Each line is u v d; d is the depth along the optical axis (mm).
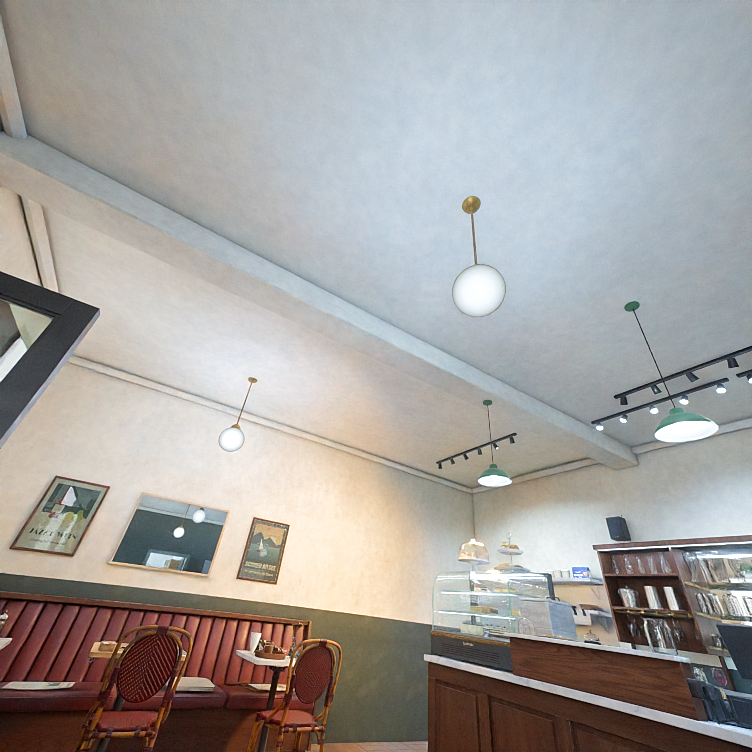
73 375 4062
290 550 4457
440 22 1543
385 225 2336
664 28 1501
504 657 2549
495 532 5785
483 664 2876
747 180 1925
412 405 4238
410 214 2255
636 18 1485
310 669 2638
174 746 2889
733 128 1750
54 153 2149
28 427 3675
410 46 1613
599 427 3993
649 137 1805
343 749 3745
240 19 1606
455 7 1504
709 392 3433
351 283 2773
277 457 4874
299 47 1658
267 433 4946
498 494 6008
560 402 3845
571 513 4879
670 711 1741
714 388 3376
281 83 1774
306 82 1760
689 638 3522
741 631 1856
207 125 1966
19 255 2642
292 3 1546
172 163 2159
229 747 3046
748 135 1768
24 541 3316
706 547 3569
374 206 2237
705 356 3038
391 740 4176
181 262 2497
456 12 1515
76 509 3584
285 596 4216
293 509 4689
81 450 3811
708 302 2584
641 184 1984
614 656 1983
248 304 3096
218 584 3929
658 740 1773
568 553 4726
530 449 4881
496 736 2398
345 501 5122
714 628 3411
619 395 3592
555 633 2416
